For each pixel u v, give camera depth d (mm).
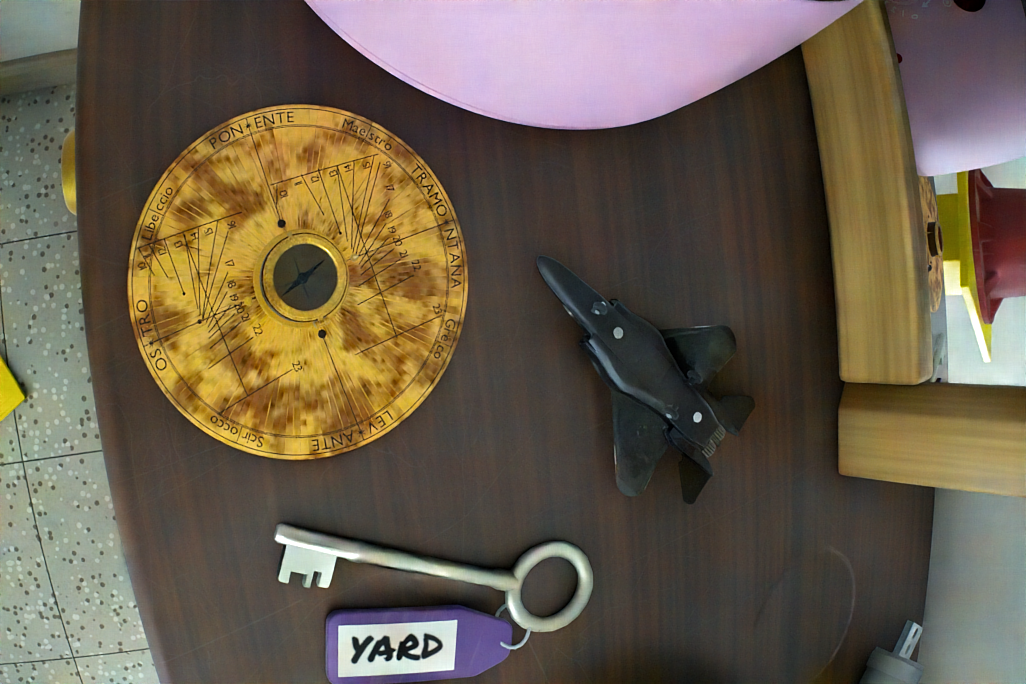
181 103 164
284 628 181
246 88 170
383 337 187
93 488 882
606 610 221
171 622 168
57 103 830
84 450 876
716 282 232
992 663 280
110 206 158
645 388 207
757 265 239
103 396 160
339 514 186
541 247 206
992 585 284
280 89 174
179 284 165
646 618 228
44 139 827
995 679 277
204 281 168
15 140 807
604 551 219
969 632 296
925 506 293
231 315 171
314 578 184
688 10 122
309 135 176
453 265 194
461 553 200
